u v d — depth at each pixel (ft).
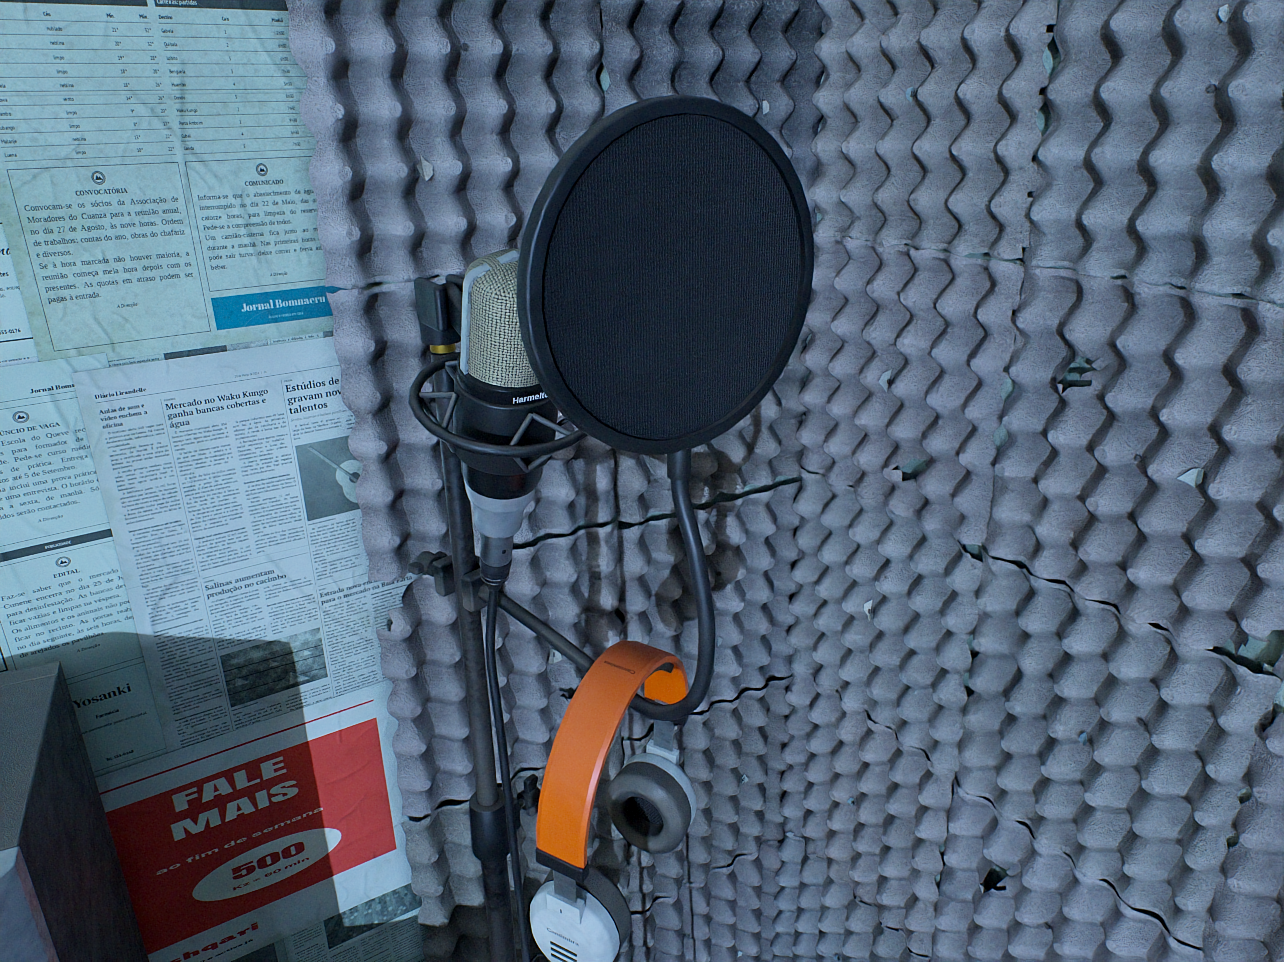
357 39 2.580
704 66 3.162
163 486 2.745
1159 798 2.883
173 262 2.580
